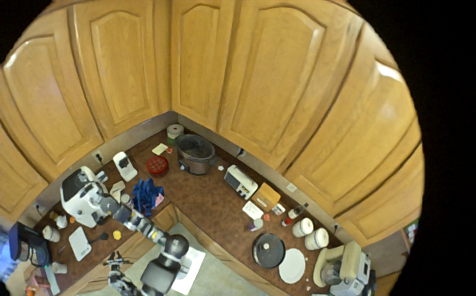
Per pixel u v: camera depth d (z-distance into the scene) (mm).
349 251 381
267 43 239
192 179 1035
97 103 412
